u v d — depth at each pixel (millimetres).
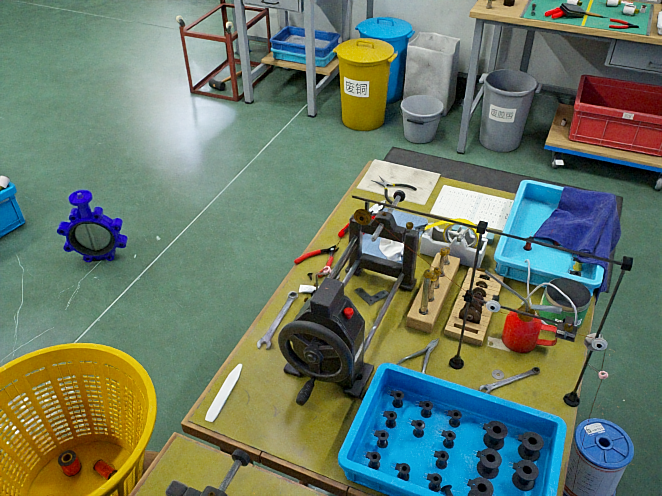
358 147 3392
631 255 2710
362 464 1160
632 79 3374
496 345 1389
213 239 2812
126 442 1483
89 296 2545
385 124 3577
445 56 3409
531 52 3505
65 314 2470
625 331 2381
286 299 1502
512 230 1673
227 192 3085
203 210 2978
